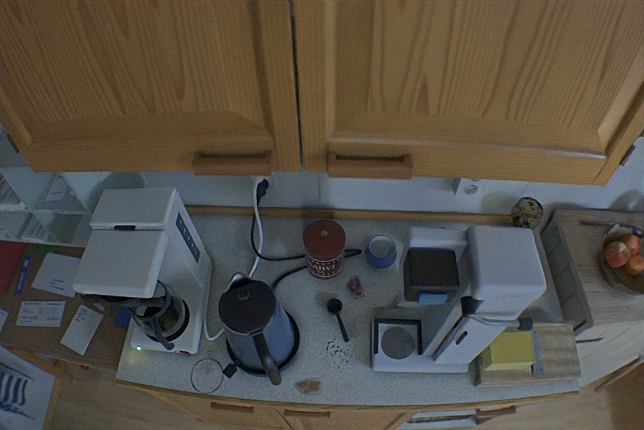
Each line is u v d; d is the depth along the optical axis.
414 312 0.941
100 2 0.333
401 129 0.482
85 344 0.999
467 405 0.789
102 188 0.816
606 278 0.868
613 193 1.001
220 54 0.395
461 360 0.800
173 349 0.837
